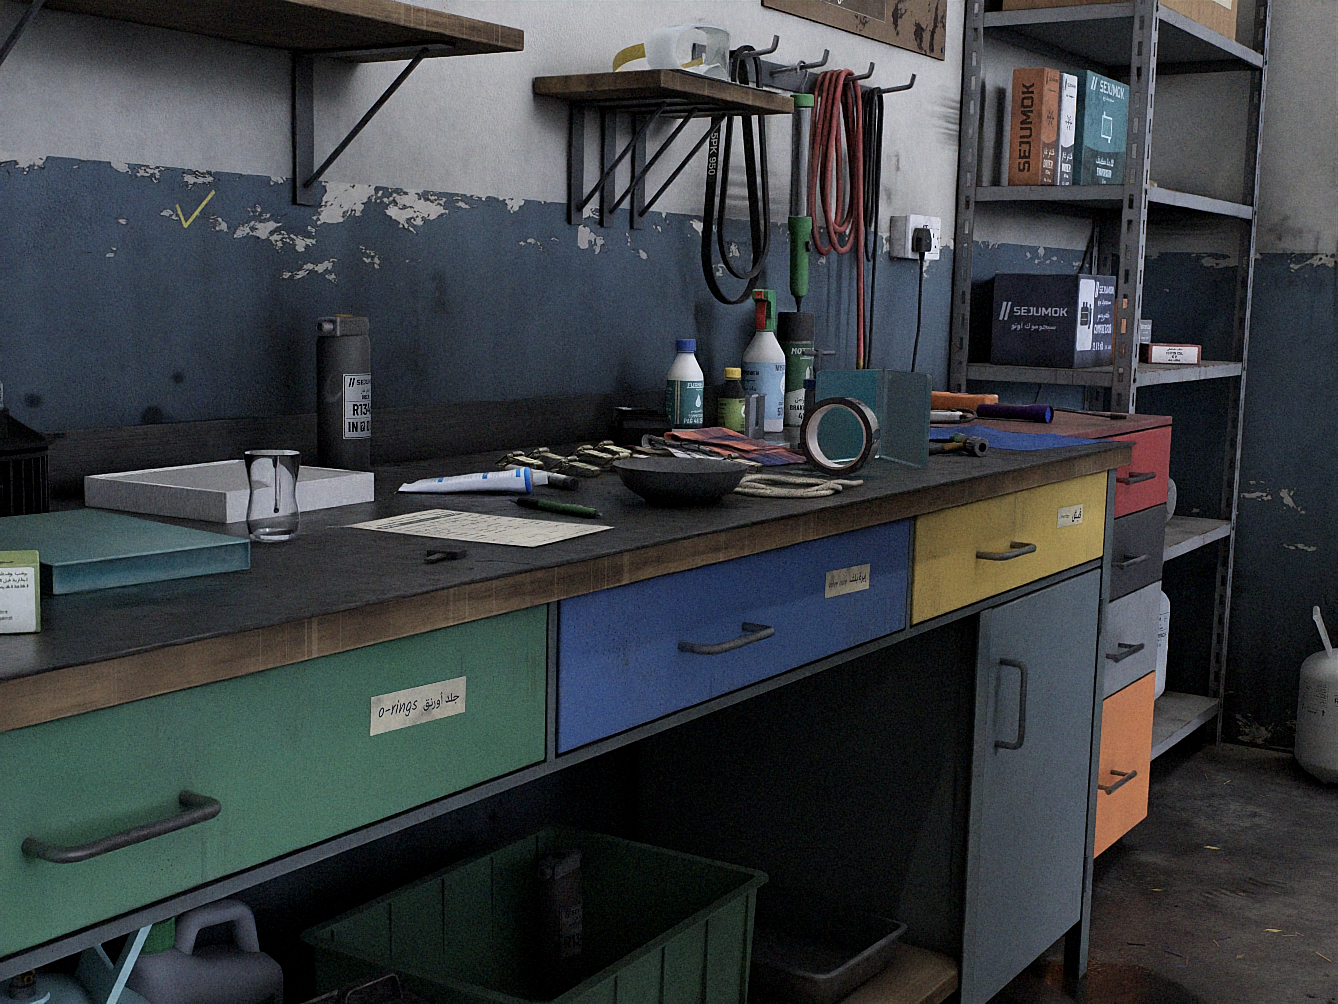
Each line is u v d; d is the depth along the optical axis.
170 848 1.097
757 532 1.675
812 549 1.815
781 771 2.486
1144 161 3.287
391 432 2.105
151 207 1.782
